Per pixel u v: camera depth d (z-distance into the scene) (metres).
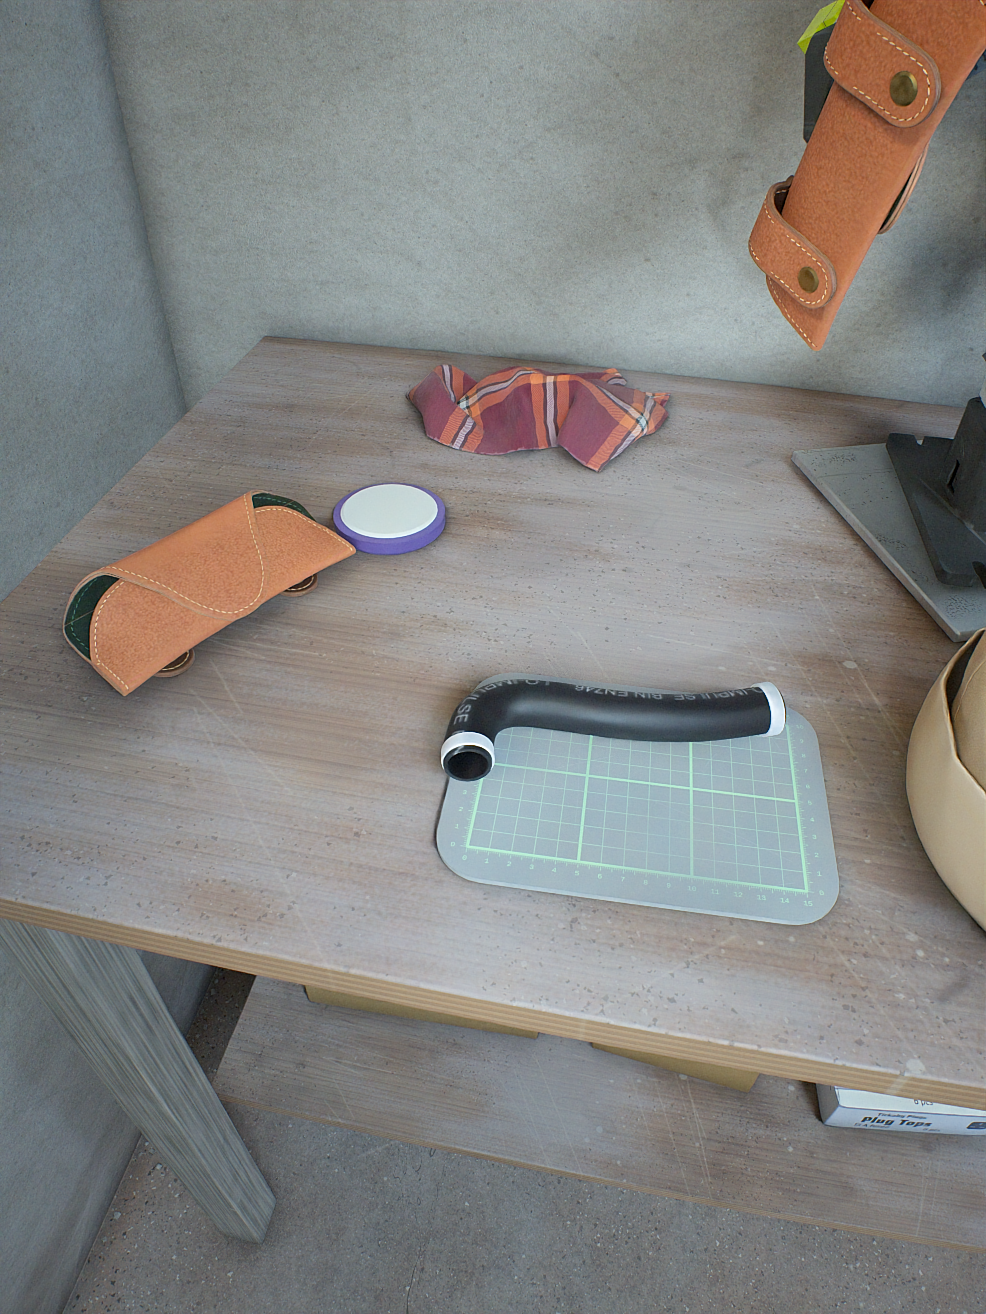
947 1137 0.833
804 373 0.748
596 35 0.612
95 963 0.524
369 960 0.351
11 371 0.634
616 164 0.667
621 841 0.392
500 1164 0.995
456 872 0.380
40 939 0.479
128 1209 0.947
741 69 0.609
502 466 0.641
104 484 0.772
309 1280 0.902
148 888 0.373
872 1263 0.920
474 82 0.647
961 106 0.596
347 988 0.357
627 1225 0.949
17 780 0.415
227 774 0.421
